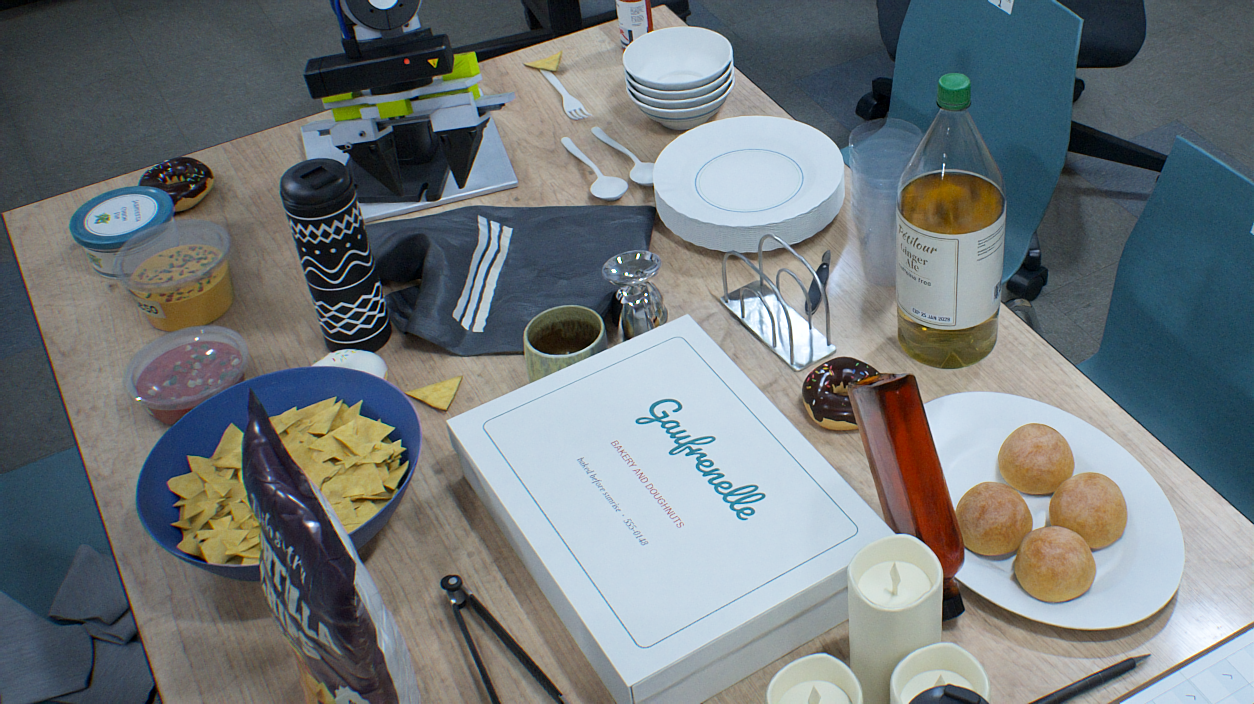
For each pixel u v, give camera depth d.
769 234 1.612
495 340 1.612
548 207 1.787
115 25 3.709
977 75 2.210
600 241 1.741
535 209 1.790
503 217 1.778
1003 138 2.188
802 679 1.187
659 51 1.956
